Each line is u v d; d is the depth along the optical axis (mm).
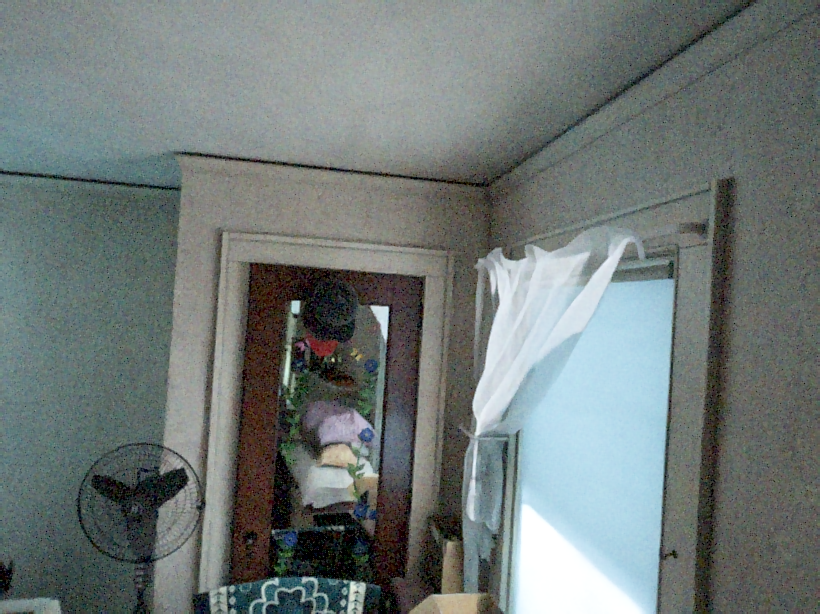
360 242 2206
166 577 2073
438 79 1297
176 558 2079
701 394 956
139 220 2742
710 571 948
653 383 1156
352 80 1333
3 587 2130
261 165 2109
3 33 1200
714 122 1009
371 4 996
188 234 2090
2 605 1790
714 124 1008
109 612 2713
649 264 1218
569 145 1570
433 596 1737
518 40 1092
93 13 1090
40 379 2661
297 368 2130
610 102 1323
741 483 894
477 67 1222
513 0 956
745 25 924
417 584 2053
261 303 2080
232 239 2100
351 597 1910
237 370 2102
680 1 929
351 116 1582
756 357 880
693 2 929
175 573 2079
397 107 1490
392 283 2219
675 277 1054
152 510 1637
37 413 2659
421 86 1343
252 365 2071
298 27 1095
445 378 2234
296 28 1100
